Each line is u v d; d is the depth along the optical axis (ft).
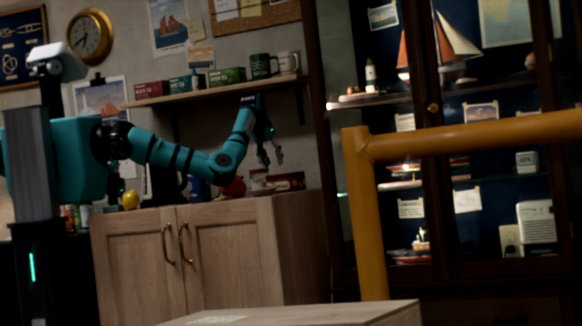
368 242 10.249
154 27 15.048
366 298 10.285
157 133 15.122
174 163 11.856
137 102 14.440
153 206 13.563
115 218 13.613
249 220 12.674
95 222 13.768
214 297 12.963
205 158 11.892
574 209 11.187
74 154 11.743
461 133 10.321
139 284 13.489
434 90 11.651
